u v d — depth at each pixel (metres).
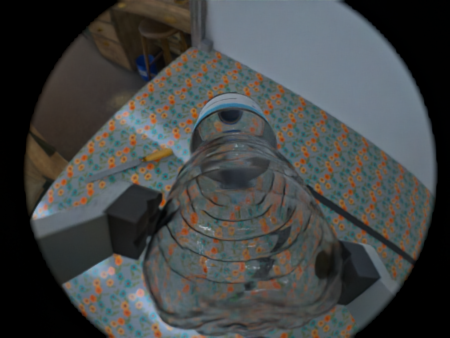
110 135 0.535
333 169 0.584
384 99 0.487
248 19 0.521
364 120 0.589
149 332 0.387
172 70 0.640
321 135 0.621
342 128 0.643
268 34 0.531
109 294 0.404
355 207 0.551
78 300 0.383
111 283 0.413
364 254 0.055
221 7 0.526
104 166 0.504
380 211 0.557
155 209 0.057
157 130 0.558
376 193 0.576
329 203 0.545
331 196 0.553
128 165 0.503
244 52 0.637
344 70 0.494
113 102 1.560
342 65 0.485
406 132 0.518
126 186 0.054
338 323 0.436
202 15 0.570
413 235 0.543
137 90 1.626
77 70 1.641
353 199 0.559
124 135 0.540
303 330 0.425
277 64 0.608
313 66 0.541
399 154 0.601
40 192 0.575
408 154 0.574
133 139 0.540
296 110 0.642
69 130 1.430
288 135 0.605
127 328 0.382
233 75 0.661
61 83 1.574
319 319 0.437
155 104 0.586
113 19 1.079
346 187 0.569
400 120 0.502
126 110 0.568
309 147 0.599
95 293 0.399
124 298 0.406
